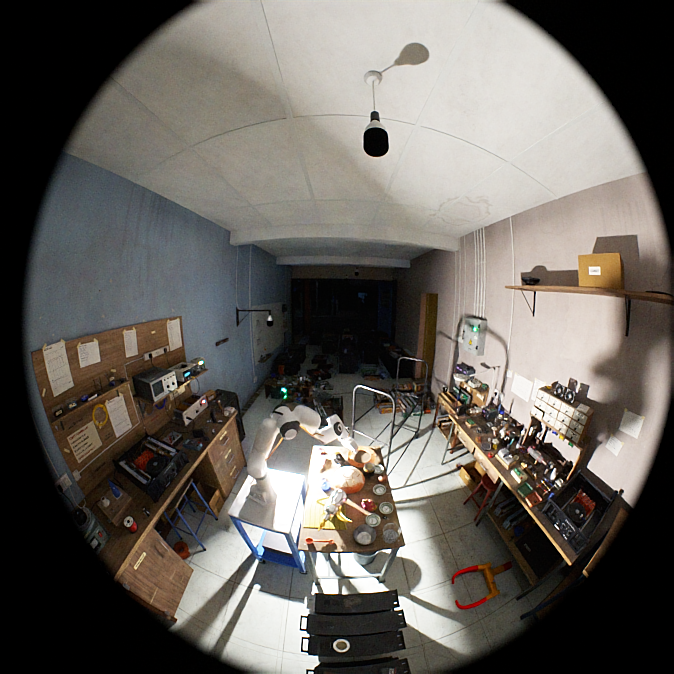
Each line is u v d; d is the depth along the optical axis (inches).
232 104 23.12
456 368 114.52
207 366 93.57
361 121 34.89
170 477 31.55
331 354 293.25
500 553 29.03
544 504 23.40
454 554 36.97
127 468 22.52
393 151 46.16
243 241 113.53
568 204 32.80
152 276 51.08
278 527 30.36
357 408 150.40
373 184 67.55
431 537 47.06
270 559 33.86
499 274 82.02
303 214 98.94
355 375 217.38
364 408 150.45
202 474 53.91
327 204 87.43
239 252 128.80
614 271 15.95
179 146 28.32
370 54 15.81
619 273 14.28
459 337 121.73
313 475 49.73
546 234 47.75
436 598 22.40
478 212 74.93
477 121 26.02
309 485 45.78
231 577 25.57
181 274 69.89
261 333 181.11
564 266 41.16
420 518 57.02
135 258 40.50
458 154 40.77
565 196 33.04
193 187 51.16
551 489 26.15
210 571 24.06
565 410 33.23
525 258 62.37
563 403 34.70
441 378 147.20
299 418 38.72
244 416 125.37
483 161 39.75
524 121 18.54
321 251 197.77
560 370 43.66
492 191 53.90
